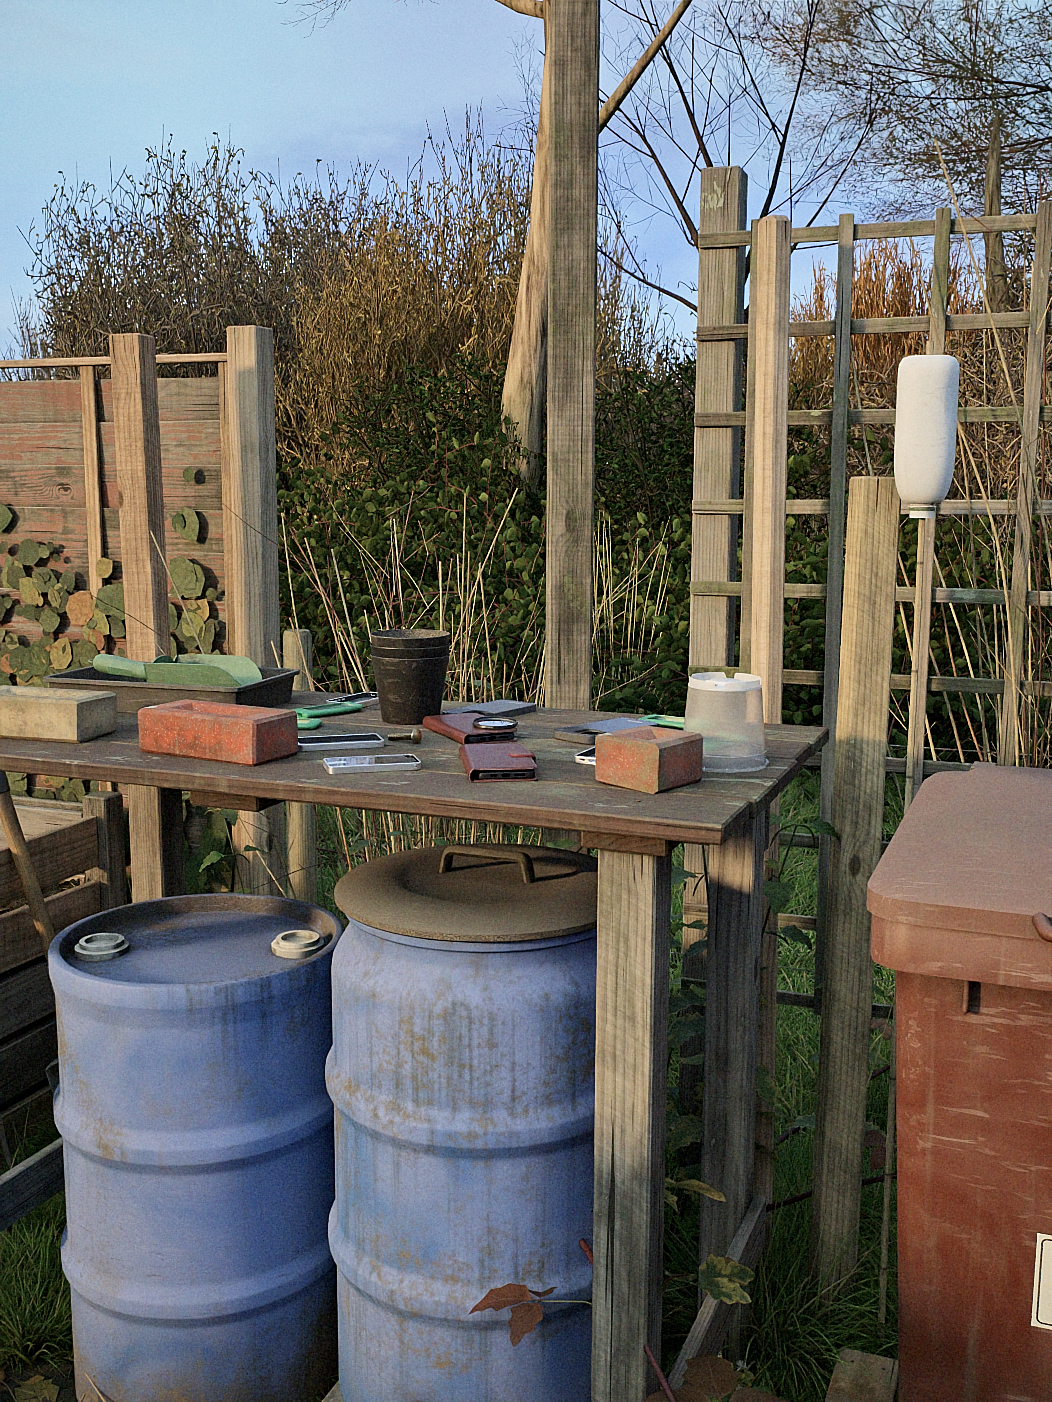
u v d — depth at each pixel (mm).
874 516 2307
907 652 6816
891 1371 2265
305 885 3369
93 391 3425
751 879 2230
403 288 15556
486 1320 1937
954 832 1572
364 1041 1959
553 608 2626
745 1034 2272
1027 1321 1499
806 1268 2617
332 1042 2298
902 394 2171
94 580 3507
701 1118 2513
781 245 2374
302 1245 2262
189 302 16228
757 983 2308
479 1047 1886
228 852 3471
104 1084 2148
